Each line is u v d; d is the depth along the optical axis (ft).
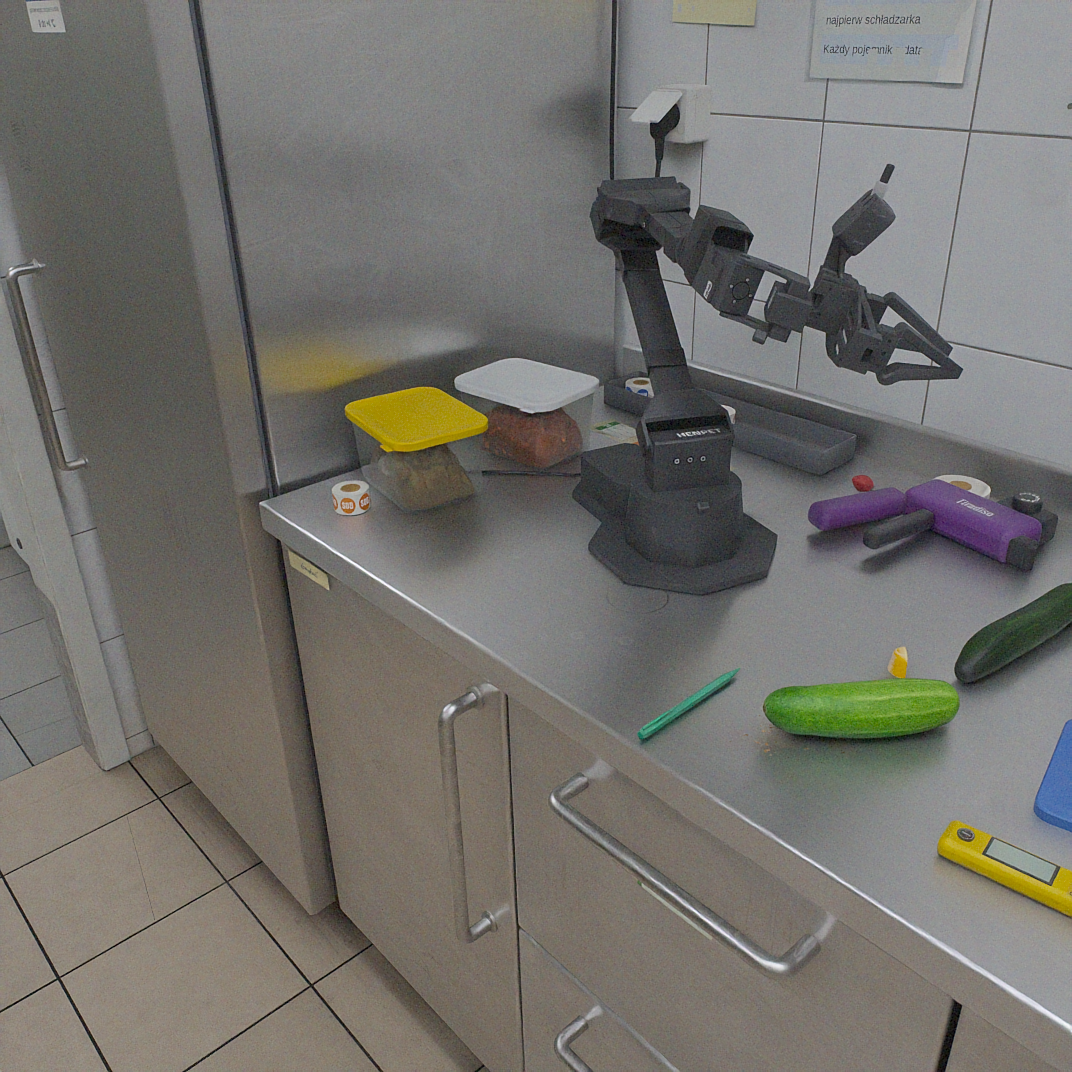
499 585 3.571
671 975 3.137
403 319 4.493
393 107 4.110
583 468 4.134
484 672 3.261
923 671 3.059
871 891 2.308
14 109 4.703
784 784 2.630
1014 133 3.713
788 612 3.372
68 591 6.414
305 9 3.731
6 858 6.336
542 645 3.229
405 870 4.508
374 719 4.215
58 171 4.531
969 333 4.087
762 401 4.852
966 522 3.688
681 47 4.670
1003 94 3.693
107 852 6.363
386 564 3.725
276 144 3.828
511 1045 4.259
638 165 5.093
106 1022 5.284
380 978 5.489
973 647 2.996
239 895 6.034
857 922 2.339
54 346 5.486
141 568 5.635
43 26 4.098
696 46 4.608
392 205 4.260
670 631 3.285
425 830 4.196
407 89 4.126
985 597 3.430
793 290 2.898
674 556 3.591
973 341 4.085
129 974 5.547
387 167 4.183
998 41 3.647
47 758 7.187
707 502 3.490
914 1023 2.401
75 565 6.388
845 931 2.476
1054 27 3.498
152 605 5.714
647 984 3.263
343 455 4.518
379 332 4.429
